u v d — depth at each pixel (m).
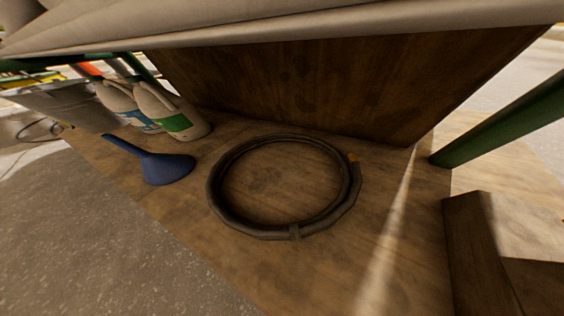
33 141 0.830
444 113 0.320
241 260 0.255
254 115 0.666
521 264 0.155
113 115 0.681
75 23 0.101
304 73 0.387
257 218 0.311
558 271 0.132
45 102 0.526
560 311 0.123
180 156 0.440
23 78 0.680
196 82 0.650
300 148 0.483
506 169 0.359
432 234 0.264
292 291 0.220
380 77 0.317
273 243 0.272
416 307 0.199
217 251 0.269
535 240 0.186
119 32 0.087
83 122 0.629
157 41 0.079
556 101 0.199
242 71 0.477
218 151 0.504
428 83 0.289
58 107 0.552
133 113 0.530
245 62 0.441
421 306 0.199
